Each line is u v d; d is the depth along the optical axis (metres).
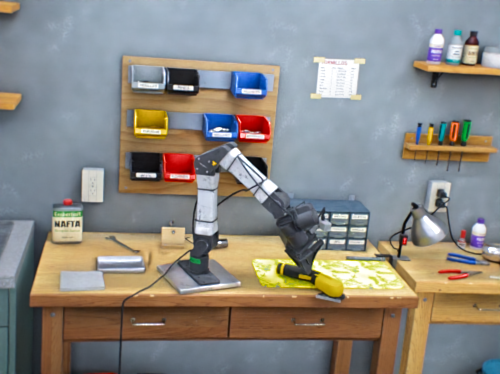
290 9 2.636
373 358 2.560
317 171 2.827
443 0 2.713
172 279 2.355
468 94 2.832
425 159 2.867
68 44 2.555
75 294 2.239
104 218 2.751
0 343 2.336
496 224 3.010
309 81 2.721
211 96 2.664
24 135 2.620
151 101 2.636
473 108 2.851
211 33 2.617
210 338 2.421
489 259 2.821
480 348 3.167
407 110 2.812
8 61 2.542
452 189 2.936
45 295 2.220
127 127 2.650
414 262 2.750
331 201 2.843
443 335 3.122
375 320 2.471
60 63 2.569
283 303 2.351
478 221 2.924
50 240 2.644
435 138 2.848
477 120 2.868
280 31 2.653
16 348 2.373
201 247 2.344
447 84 2.807
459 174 2.922
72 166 2.677
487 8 2.747
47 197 2.696
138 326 2.345
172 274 2.393
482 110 2.859
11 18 2.505
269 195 2.207
